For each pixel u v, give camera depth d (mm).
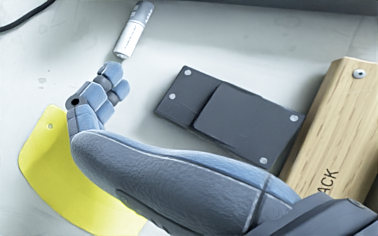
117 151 109
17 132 252
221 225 78
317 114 158
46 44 250
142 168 99
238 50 191
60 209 225
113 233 207
